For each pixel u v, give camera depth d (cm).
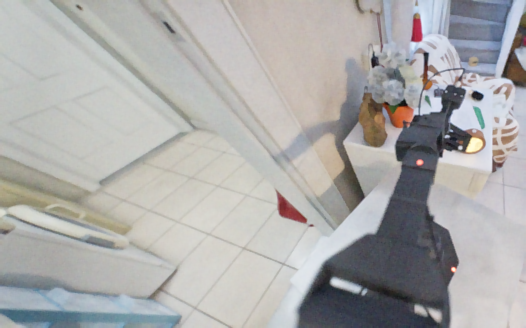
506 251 51.0
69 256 90.0
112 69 176.3
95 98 175.9
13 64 141.1
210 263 131.9
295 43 61.4
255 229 146.9
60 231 92.6
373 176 95.6
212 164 195.8
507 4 214.5
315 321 11.8
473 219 57.3
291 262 130.0
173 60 42.1
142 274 114.2
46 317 71.8
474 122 86.3
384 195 64.3
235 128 59.6
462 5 251.9
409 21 113.0
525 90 264.9
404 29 111.8
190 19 36.7
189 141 222.6
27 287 80.5
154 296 120.2
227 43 43.0
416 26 119.6
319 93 75.9
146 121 207.3
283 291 118.9
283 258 131.9
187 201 166.9
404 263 14.9
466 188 79.7
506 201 153.2
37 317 70.1
